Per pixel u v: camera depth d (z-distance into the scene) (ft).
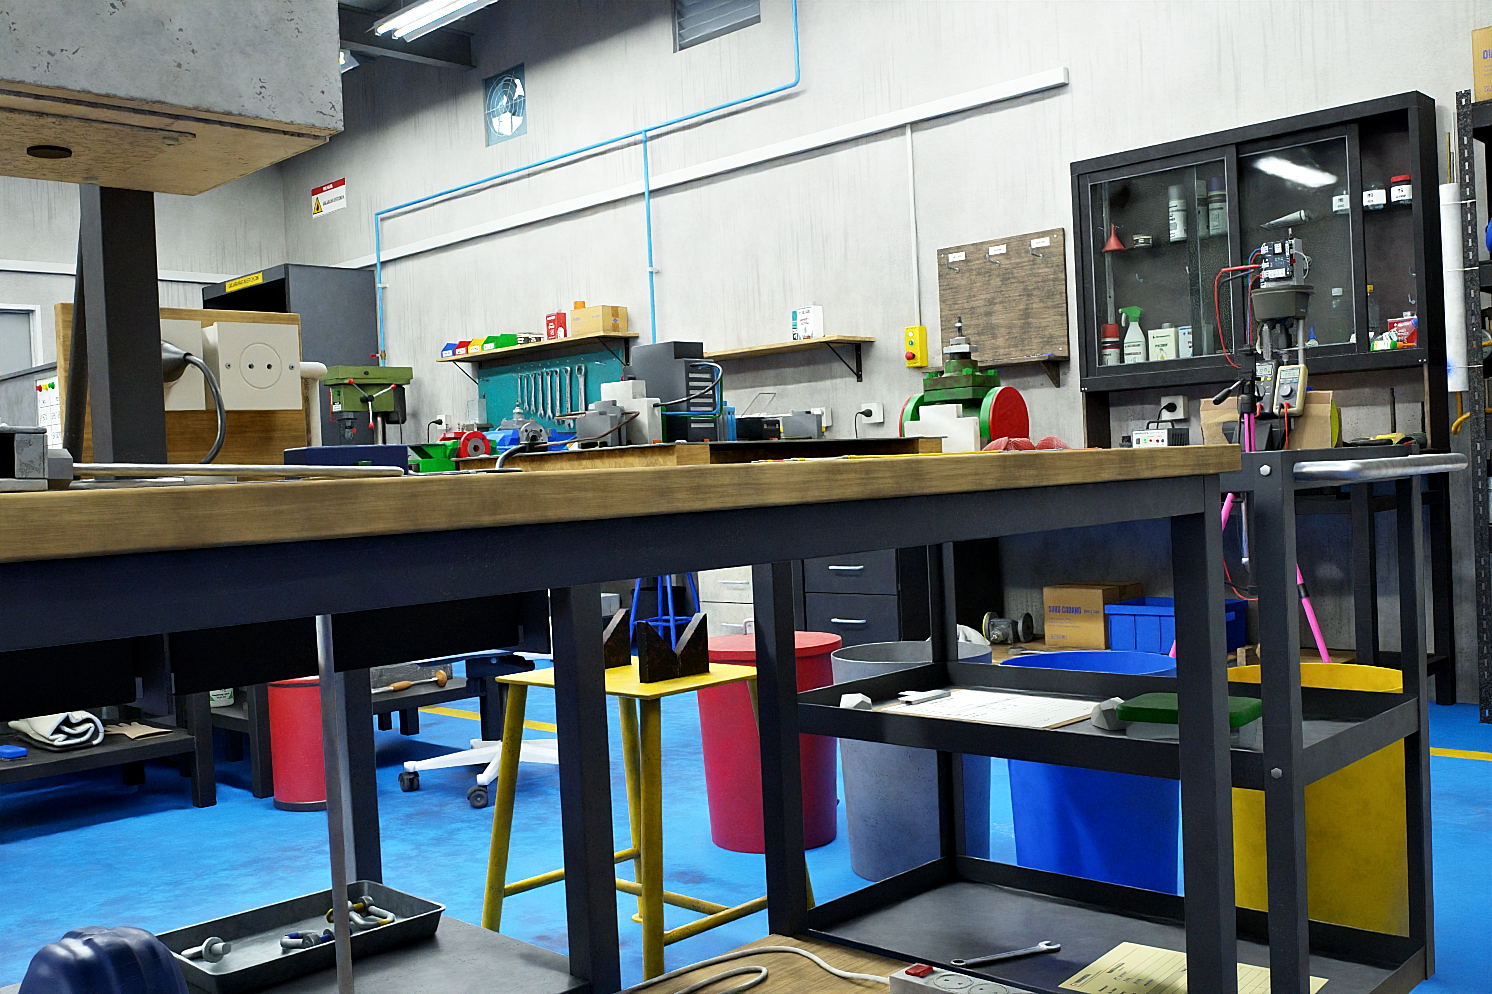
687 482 2.888
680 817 11.403
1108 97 17.153
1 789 13.707
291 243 31.491
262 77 2.741
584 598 5.923
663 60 22.675
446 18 22.578
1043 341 17.911
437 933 6.658
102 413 3.269
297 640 5.273
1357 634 12.974
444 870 10.133
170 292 29.729
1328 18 15.228
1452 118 13.583
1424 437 14.050
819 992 5.504
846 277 20.217
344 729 7.259
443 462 14.818
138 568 2.134
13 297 27.420
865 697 6.904
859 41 19.832
